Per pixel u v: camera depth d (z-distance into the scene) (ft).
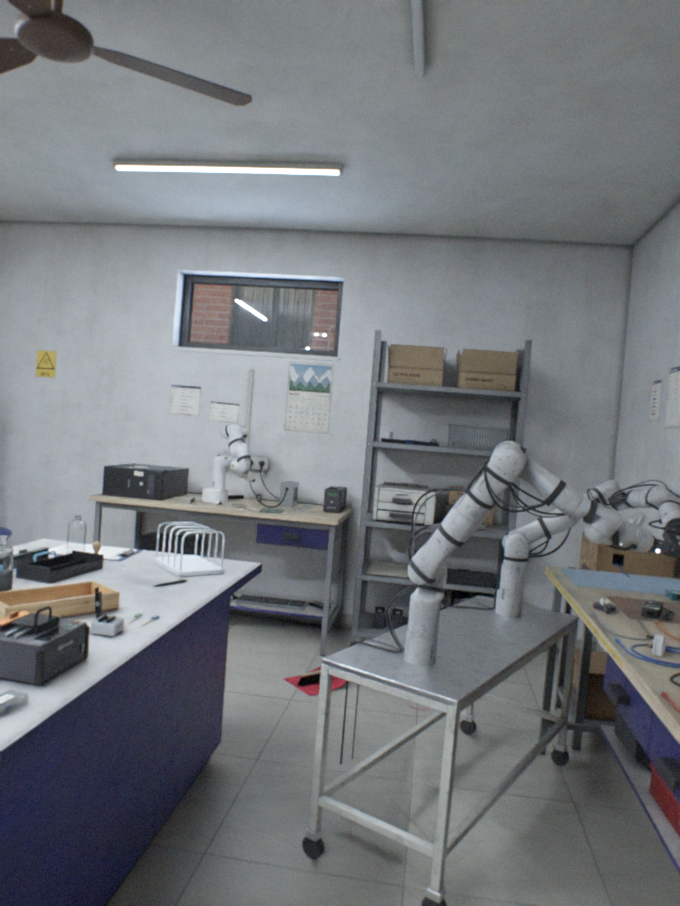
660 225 11.753
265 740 8.965
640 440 12.001
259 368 14.562
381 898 6.022
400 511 12.883
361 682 6.205
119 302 14.939
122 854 5.652
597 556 9.450
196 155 10.643
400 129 9.175
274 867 6.344
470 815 6.345
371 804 7.598
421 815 7.446
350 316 14.277
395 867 6.488
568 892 6.275
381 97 8.317
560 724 8.616
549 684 9.108
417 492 12.828
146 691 5.931
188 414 14.792
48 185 12.566
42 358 15.211
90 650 4.941
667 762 4.331
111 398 15.020
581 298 13.654
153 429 14.910
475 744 9.326
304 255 14.371
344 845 6.784
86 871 5.009
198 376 14.744
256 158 10.597
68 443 15.184
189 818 7.034
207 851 6.501
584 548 10.271
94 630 5.277
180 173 11.495
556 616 8.734
